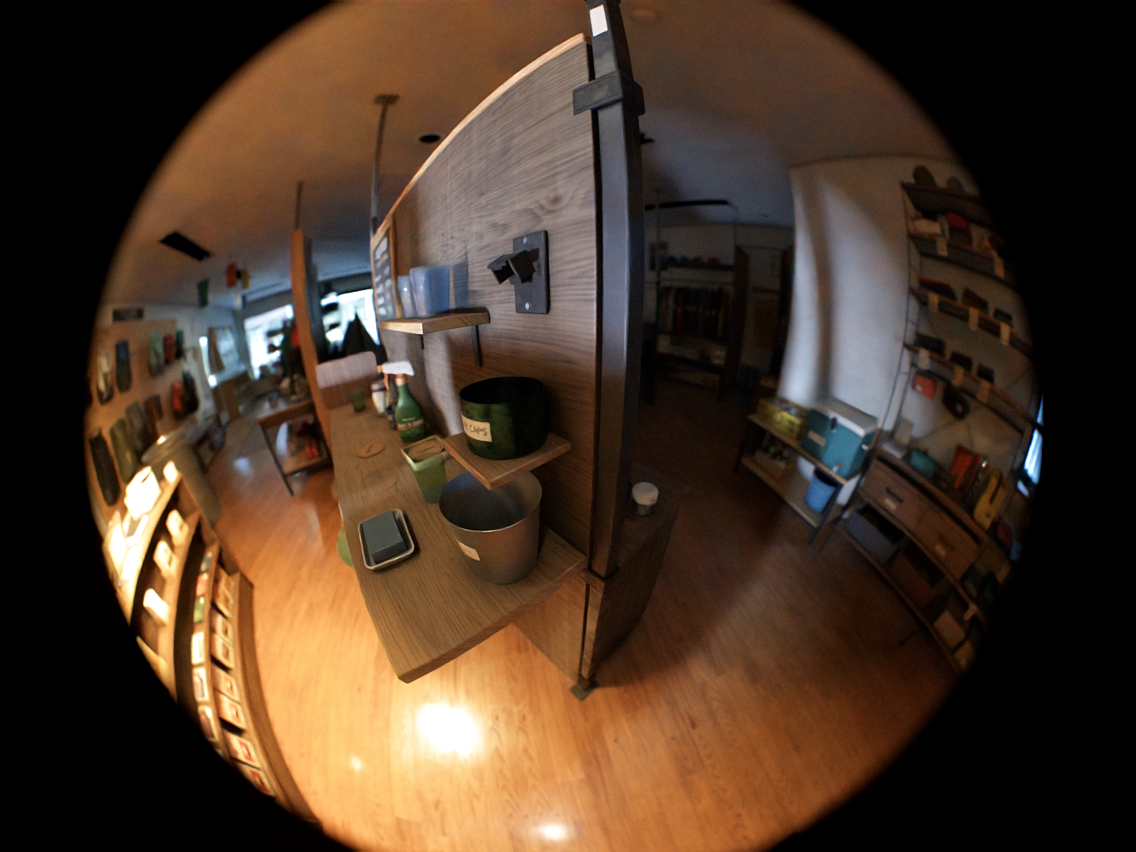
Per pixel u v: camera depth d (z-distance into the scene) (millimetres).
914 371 747
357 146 950
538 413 315
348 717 488
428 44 333
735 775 306
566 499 397
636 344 266
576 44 123
